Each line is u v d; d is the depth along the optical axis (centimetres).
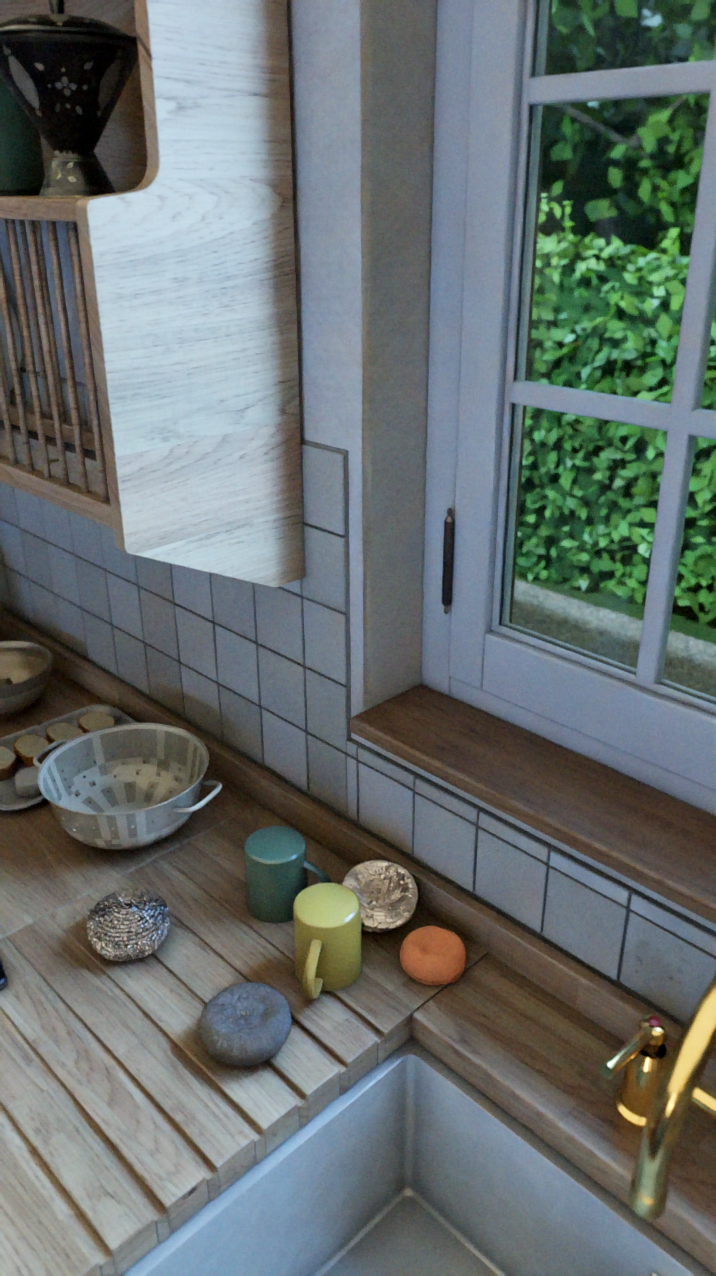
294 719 137.4
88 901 127.4
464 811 116.9
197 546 111.7
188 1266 92.2
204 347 104.4
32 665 179.3
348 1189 109.1
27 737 160.4
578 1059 103.9
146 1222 87.9
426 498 121.4
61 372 158.1
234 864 134.0
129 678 171.0
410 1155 116.2
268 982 114.2
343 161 101.6
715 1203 89.2
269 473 116.0
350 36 96.1
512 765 113.5
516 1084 101.1
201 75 94.8
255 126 100.7
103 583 167.2
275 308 109.4
